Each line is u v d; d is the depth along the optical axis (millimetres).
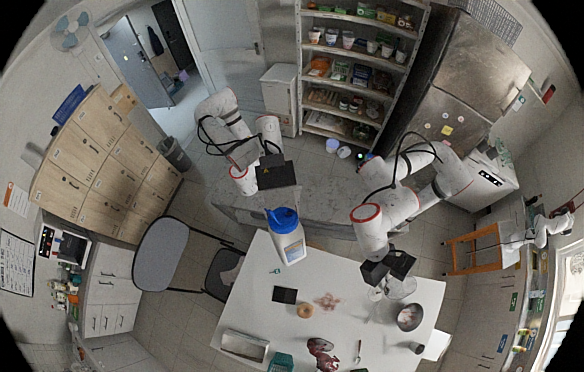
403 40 919
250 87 1959
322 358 492
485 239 1151
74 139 557
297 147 2052
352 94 1691
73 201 644
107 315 808
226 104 773
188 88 2936
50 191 430
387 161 445
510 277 603
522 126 648
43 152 403
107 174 928
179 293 1425
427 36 646
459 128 809
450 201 1515
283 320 729
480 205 1270
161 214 1669
